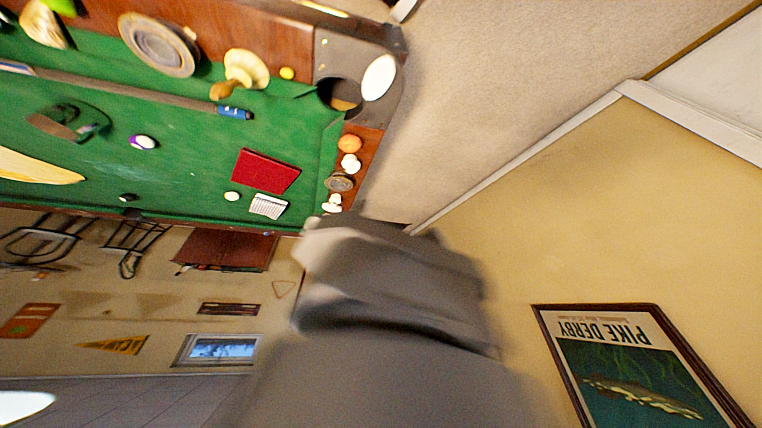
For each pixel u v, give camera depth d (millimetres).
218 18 347
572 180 1166
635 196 910
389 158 1622
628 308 842
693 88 875
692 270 731
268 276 2901
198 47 387
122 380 1923
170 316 2381
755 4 769
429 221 2628
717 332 662
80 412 1355
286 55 395
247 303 2640
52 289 2285
